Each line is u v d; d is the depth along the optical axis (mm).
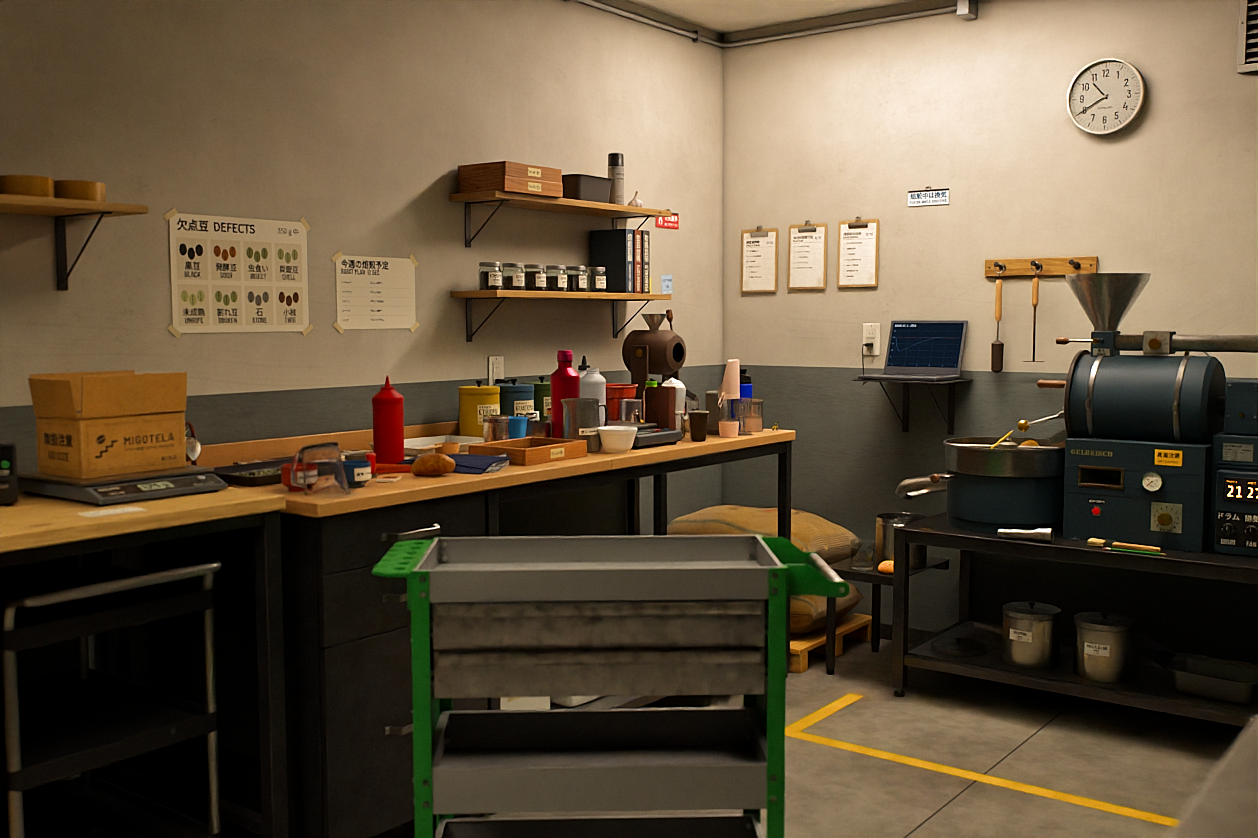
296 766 2689
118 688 2756
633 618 2280
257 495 2526
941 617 4570
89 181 2669
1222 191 3891
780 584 2276
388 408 3088
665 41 4659
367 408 3575
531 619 2274
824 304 4779
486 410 3700
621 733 2639
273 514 2534
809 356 4834
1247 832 867
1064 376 4233
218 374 3171
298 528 2628
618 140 4458
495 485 2980
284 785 2590
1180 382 3584
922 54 4467
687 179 4820
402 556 2415
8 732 2189
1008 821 3013
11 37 2710
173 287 3054
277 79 3271
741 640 2290
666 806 2308
